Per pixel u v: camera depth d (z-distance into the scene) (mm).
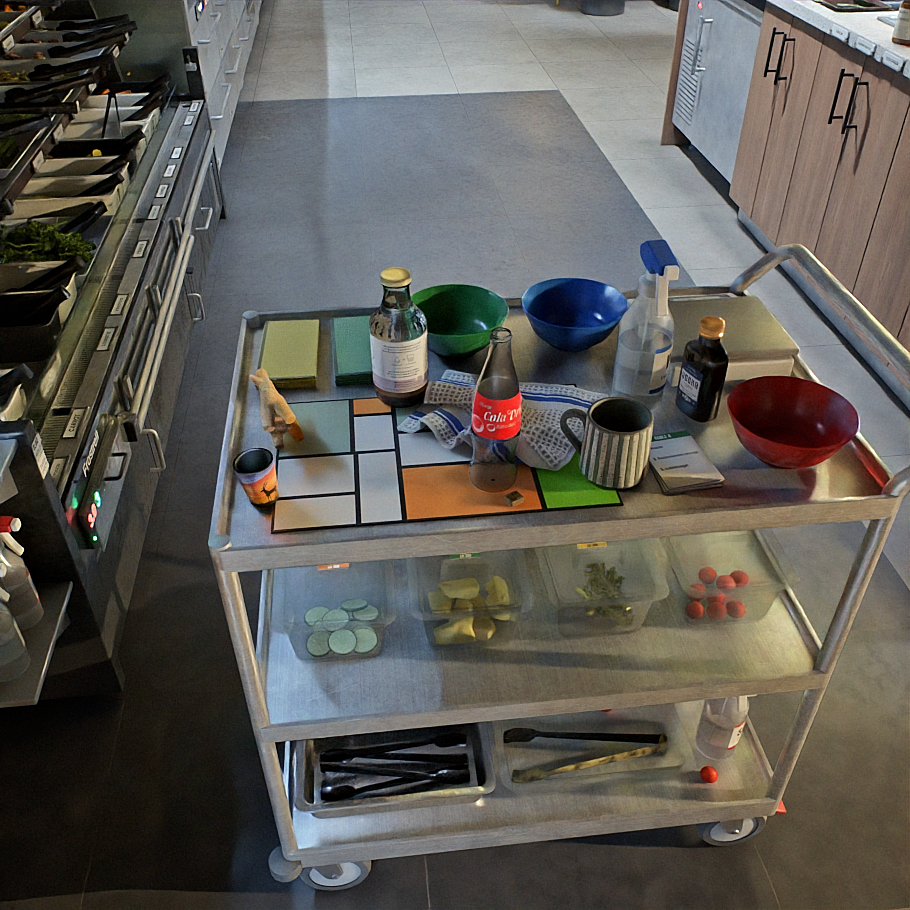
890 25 2756
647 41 6205
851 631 2018
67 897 1553
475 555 1329
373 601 1396
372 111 5001
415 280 3381
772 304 3222
